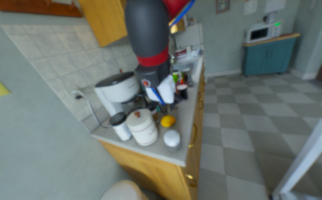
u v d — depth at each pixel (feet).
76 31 1.960
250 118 4.526
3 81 1.227
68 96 1.801
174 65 5.401
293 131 3.522
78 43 1.987
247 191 2.612
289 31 6.282
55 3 1.662
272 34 5.842
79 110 1.959
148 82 0.799
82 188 1.940
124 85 1.571
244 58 7.386
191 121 1.601
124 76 1.591
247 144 3.624
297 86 5.356
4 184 1.191
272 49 6.113
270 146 3.346
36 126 1.461
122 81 1.537
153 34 0.597
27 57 1.395
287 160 2.903
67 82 1.807
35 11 1.455
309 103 4.274
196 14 7.788
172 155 1.202
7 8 1.237
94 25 2.151
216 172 3.180
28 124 1.393
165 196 2.572
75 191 1.835
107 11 1.869
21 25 1.353
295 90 5.153
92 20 2.105
